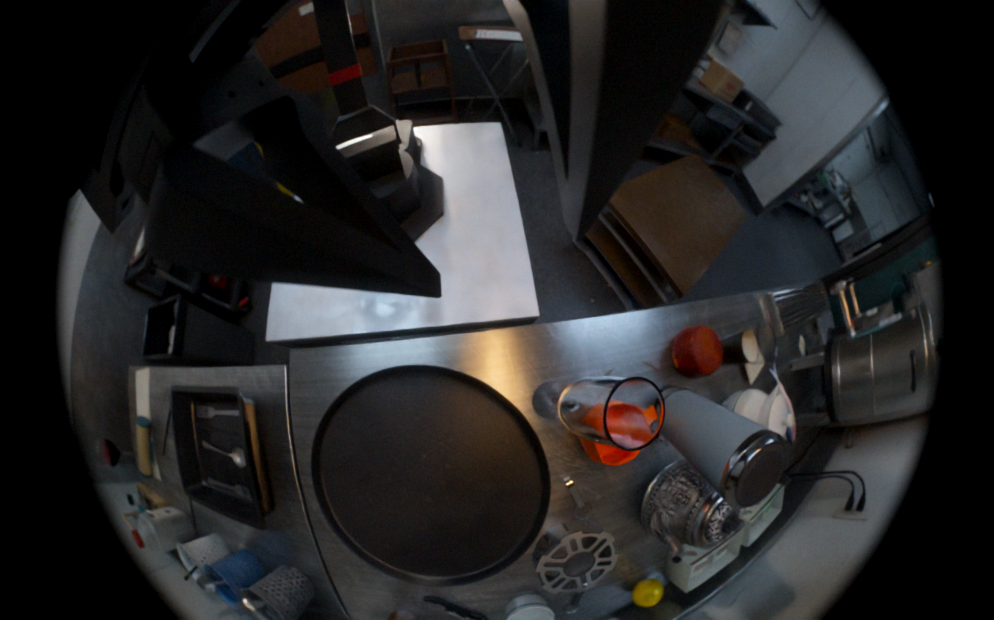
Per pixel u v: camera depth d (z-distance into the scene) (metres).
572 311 1.366
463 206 0.432
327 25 0.137
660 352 0.394
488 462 0.320
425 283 0.073
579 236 0.068
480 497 0.304
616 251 1.317
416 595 0.239
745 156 1.832
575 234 0.069
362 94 0.232
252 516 0.226
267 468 0.301
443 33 1.086
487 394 0.347
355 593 0.221
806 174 1.113
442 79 1.211
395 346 0.359
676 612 0.169
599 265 1.432
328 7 0.117
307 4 0.533
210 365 0.851
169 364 0.649
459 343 0.370
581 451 0.338
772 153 1.447
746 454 0.130
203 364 0.796
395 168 0.339
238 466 0.284
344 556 0.246
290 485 0.301
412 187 0.365
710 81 1.014
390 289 0.064
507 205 0.440
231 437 0.299
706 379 0.387
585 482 0.324
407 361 0.355
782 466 0.113
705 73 1.011
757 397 0.293
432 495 0.298
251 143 1.095
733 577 0.174
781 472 0.112
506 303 0.387
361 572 0.241
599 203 0.054
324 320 0.352
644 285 1.275
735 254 1.677
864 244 1.729
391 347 0.358
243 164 1.147
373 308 0.366
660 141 1.631
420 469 0.308
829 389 0.266
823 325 0.454
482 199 0.440
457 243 0.409
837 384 0.244
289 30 0.650
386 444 0.313
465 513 0.294
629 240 1.351
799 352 0.437
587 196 0.051
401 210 0.377
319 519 0.262
